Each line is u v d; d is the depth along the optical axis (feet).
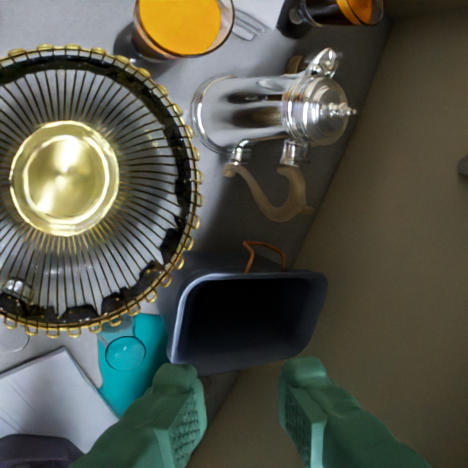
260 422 1.625
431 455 0.898
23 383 1.067
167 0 0.651
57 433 1.224
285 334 1.405
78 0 0.813
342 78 1.583
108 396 1.394
